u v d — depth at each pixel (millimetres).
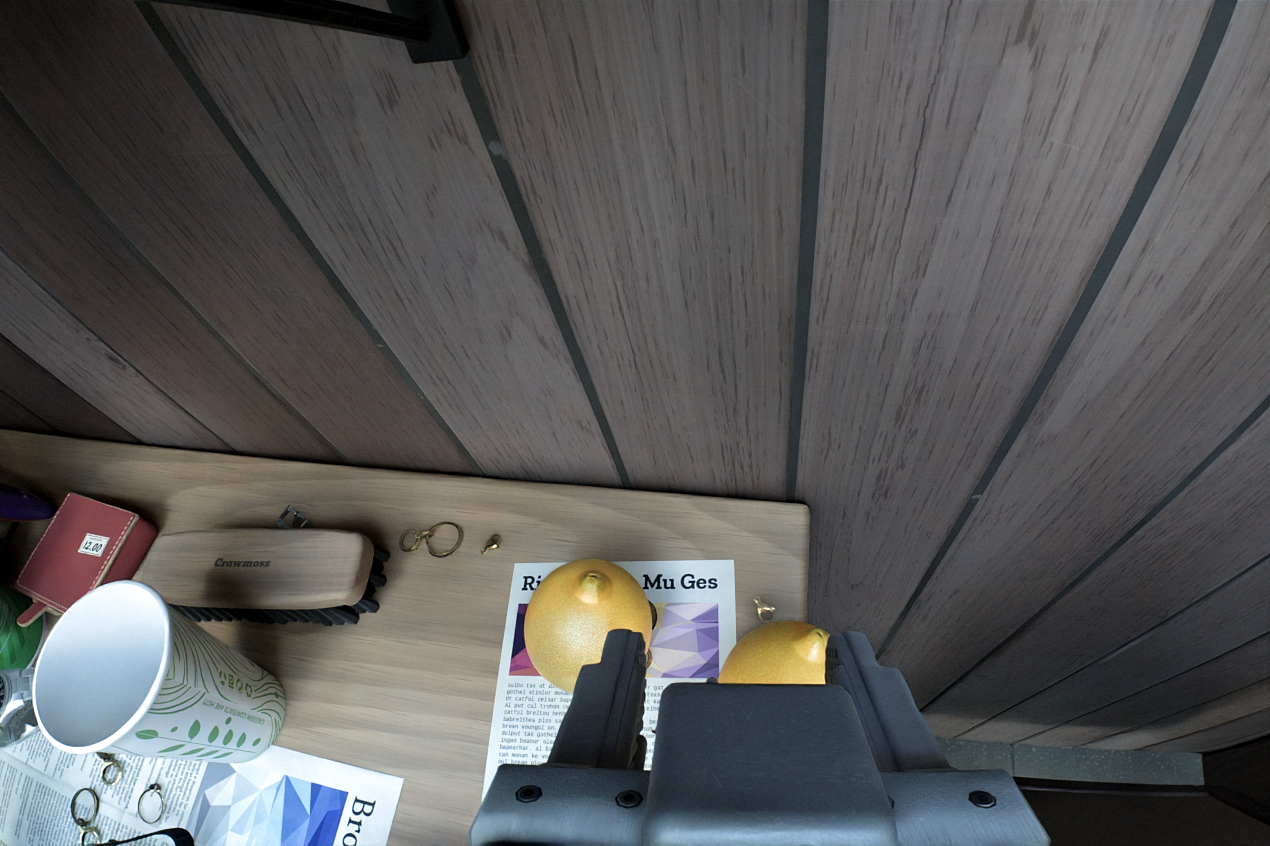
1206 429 270
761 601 355
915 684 748
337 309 297
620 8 165
